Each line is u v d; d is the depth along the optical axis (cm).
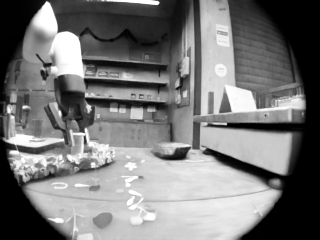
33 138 34.7
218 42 97.6
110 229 10.5
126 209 13.8
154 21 241.0
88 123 35.3
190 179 22.7
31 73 212.2
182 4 161.8
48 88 214.3
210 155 40.7
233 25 119.0
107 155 27.9
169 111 223.3
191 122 125.7
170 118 213.1
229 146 29.1
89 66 207.5
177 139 168.1
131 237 9.8
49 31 24.9
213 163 32.4
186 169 27.8
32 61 29.9
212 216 12.8
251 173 25.0
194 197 16.8
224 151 30.8
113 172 24.2
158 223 11.8
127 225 11.3
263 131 20.5
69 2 197.9
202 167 29.3
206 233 10.4
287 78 122.8
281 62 123.5
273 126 28.5
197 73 109.0
